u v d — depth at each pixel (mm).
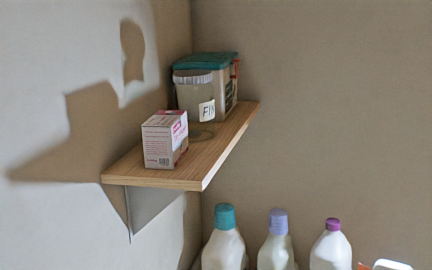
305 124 1287
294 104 1280
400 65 1178
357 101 1231
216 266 1225
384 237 1315
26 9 625
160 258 1132
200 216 1444
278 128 1312
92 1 786
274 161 1342
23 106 627
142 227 958
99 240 840
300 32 1222
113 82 868
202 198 1441
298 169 1329
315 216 1355
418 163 1233
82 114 769
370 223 1315
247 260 1347
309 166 1318
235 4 1248
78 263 775
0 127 586
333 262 1174
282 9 1219
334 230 1207
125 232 941
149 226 1059
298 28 1221
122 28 895
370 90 1215
